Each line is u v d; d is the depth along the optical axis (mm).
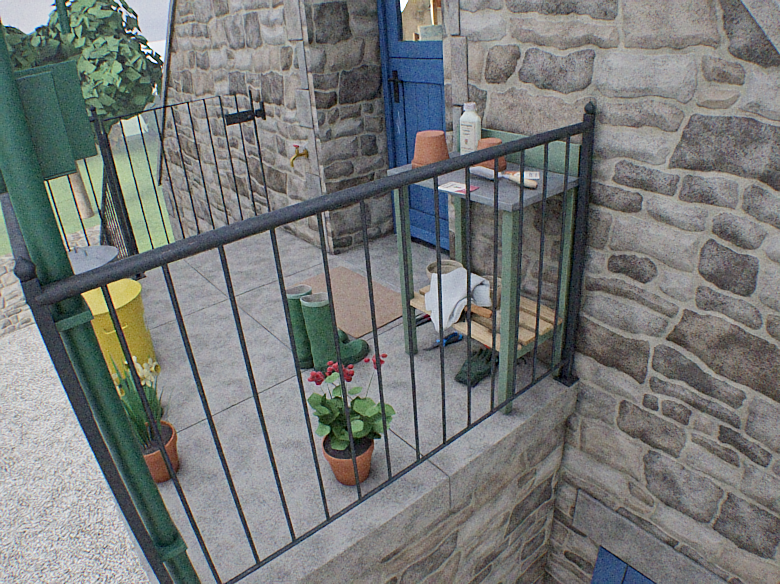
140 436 1690
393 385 2191
